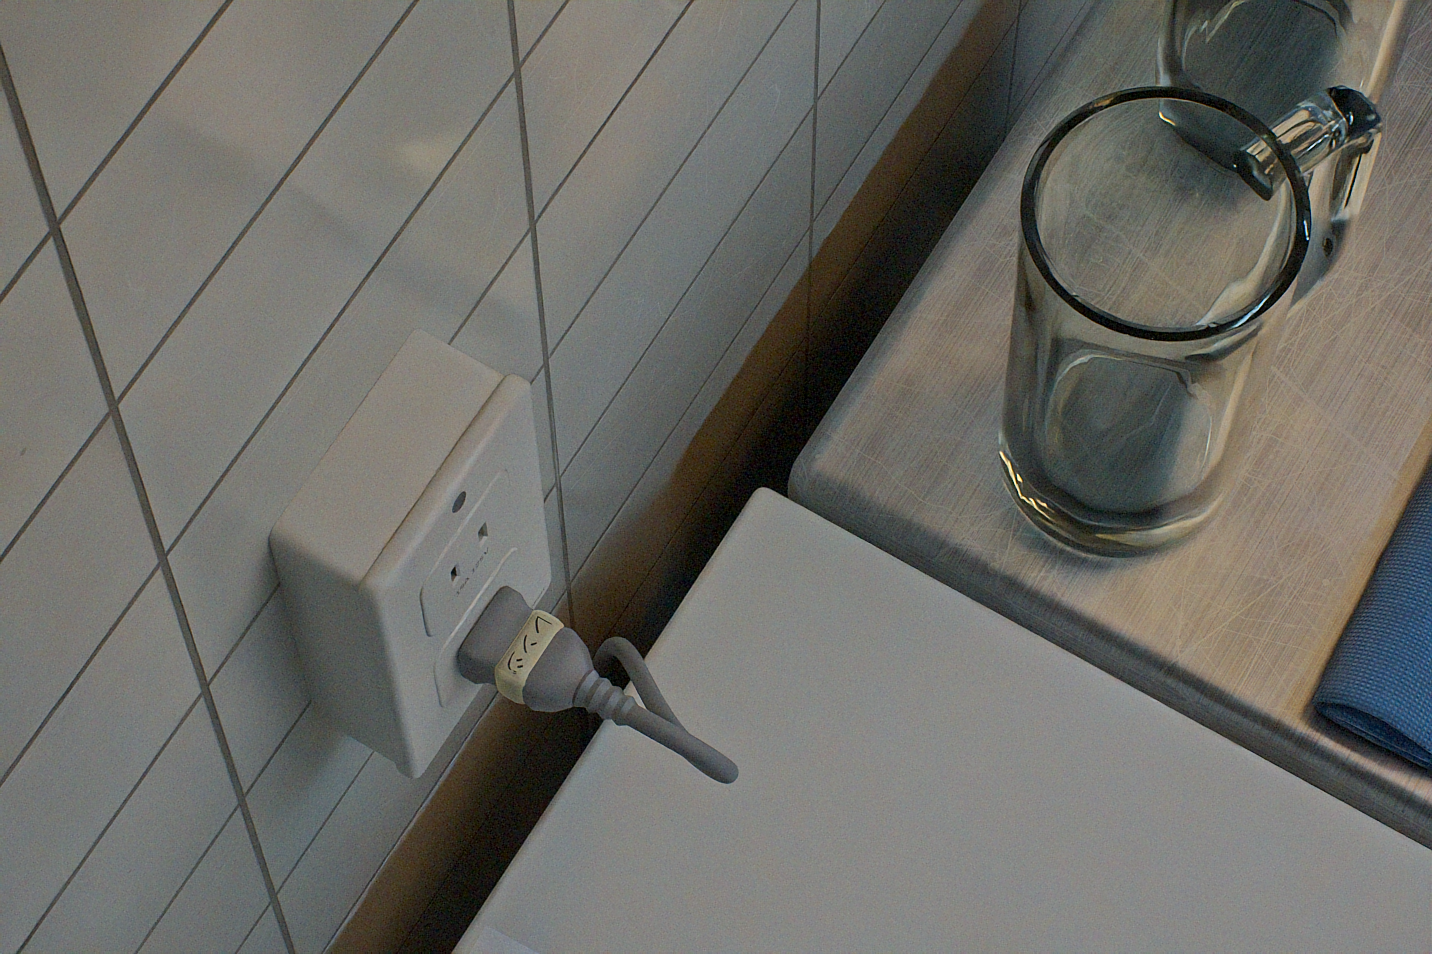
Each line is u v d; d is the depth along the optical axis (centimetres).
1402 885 109.1
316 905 109.9
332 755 104.2
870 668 112.3
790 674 112.2
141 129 73.4
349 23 80.2
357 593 90.6
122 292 76.3
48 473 77.3
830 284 129.8
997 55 135.8
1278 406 117.6
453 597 95.0
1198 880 109.3
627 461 117.1
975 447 117.1
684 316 115.0
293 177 81.5
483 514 93.9
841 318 133.7
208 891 100.1
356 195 85.4
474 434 91.8
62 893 90.1
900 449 117.1
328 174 83.3
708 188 110.7
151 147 74.2
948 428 117.4
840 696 111.9
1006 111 141.6
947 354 118.5
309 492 91.3
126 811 91.4
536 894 109.3
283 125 79.6
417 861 117.6
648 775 110.9
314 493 91.3
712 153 109.3
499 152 92.7
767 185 116.3
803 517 114.5
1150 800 110.4
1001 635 112.7
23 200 70.2
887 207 131.9
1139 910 108.9
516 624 97.9
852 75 119.1
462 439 91.8
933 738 111.3
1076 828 110.0
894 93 125.0
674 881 109.5
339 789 106.4
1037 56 141.8
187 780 94.3
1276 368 118.2
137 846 93.3
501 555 97.4
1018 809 110.3
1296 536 115.6
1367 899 109.0
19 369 73.6
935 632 112.8
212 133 76.5
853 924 108.8
